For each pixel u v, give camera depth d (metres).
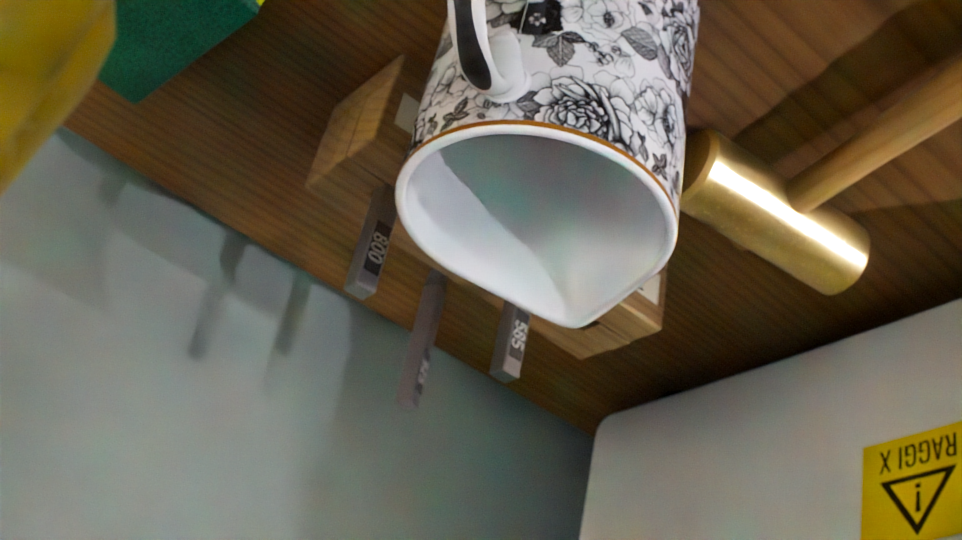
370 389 0.513
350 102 0.369
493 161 0.326
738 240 0.361
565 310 0.314
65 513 0.389
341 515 0.478
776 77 0.331
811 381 0.432
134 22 0.327
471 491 0.535
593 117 0.249
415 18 0.339
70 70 0.052
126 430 0.420
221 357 0.462
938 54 0.306
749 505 0.425
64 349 0.412
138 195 0.458
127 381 0.427
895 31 0.303
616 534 0.478
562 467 0.584
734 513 0.429
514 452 0.563
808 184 0.344
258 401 0.468
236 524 0.440
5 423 0.384
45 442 0.393
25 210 0.418
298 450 0.474
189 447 0.437
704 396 0.480
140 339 0.438
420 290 0.483
